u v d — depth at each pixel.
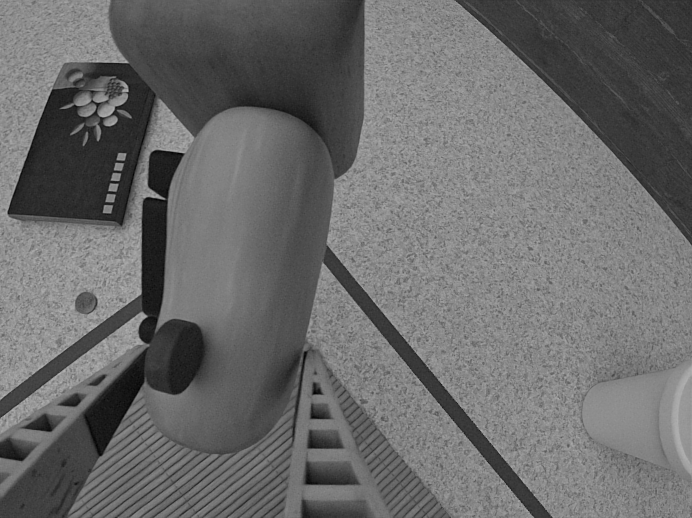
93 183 0.314
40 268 0.302
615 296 0.367
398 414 0.307
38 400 0.271
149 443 0.273
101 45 0.377
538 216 0.382
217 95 0.109
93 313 0.298
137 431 0.274
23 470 0.062
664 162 0.378
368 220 0.355
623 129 0.396
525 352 0.337
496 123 0.411
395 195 0.366
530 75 0.442
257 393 0.096
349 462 0.073
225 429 0.092
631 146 0.400
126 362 0.106
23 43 0.366
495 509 0.293
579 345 0.346
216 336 0.092
